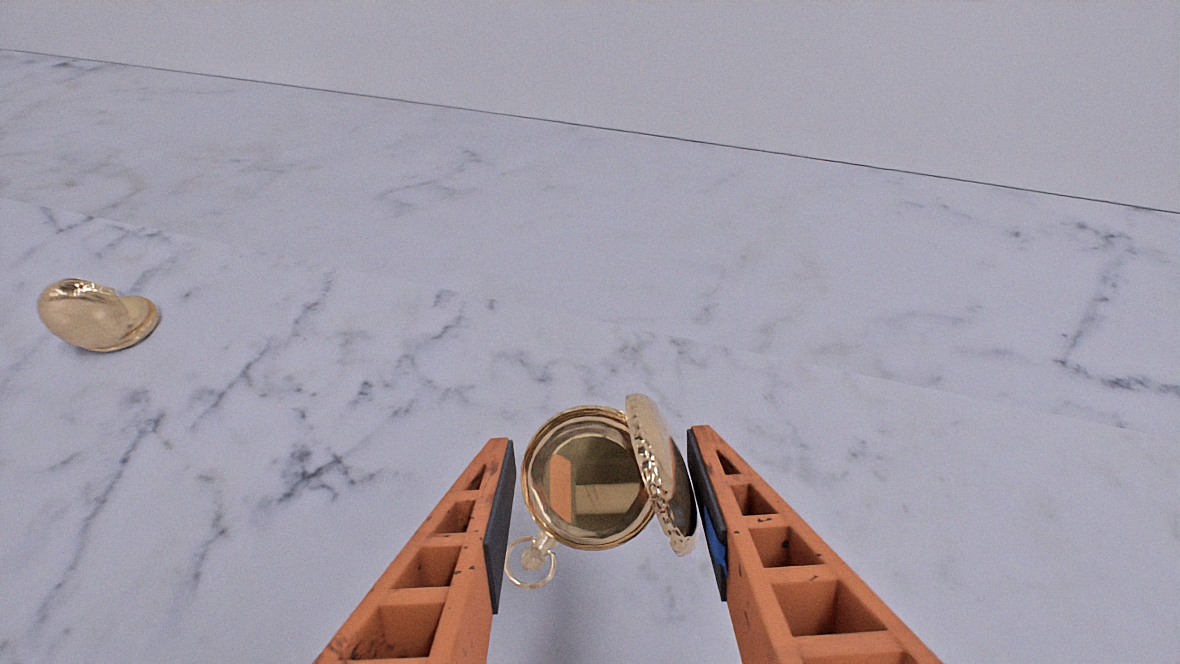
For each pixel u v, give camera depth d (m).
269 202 0.393
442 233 0.370
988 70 0.371
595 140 0.452
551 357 0.295
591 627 0.206
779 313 0.320
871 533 0.231
